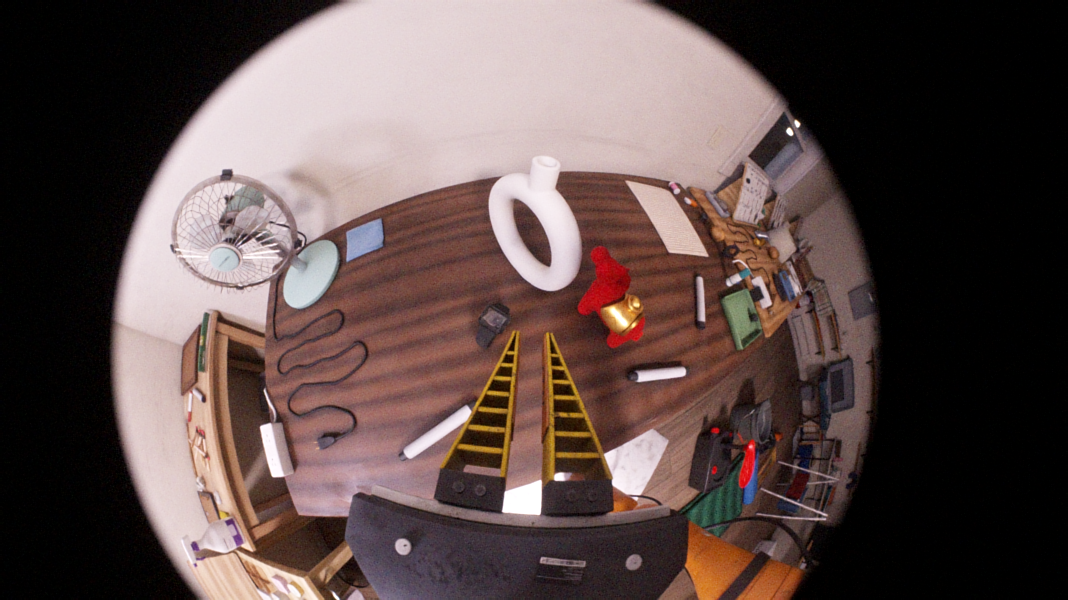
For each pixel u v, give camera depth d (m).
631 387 0.381
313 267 0.387
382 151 0.319
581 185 0.481
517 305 0.406
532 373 0.383
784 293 0.450
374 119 0.235
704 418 1.086
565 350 0.392
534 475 0.350
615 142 0.400
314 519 0.842
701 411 1.095
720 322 0.417
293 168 0.237
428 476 0.345
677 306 0.418
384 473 0.343
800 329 1.083
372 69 0.125
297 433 0.346
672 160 0.440
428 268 0.418
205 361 0.332
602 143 0.408
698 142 0.324
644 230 0.459
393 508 0.059
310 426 0.352
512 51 0.150
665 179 0.544
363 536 0.051
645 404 0.375
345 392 0.368
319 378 0.371
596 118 0.324
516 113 0.310
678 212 0.484
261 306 0.555
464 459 0.092
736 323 0.416
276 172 0.216
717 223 0.515
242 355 0.737
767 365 1.176
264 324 0.653
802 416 1.057
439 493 0.068
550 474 0.071
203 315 0.332
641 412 0.372
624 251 0.440
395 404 0.368
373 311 0.399
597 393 0.378
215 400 0.359
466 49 0.137
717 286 0.440
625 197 0.482
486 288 0.411
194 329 0.352
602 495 0.063
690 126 0.271
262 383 0.835
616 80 0.197
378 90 0.175
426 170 0.416
